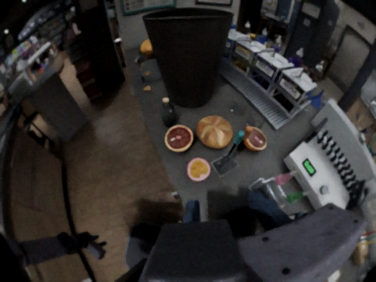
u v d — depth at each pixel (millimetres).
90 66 1431
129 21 615
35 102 746
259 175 341
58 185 864
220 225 50
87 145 1343
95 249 299
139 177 1192
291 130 430
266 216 94
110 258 713
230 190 320
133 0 509
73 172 1138
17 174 368
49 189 705
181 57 289
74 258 493
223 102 490
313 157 293
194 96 418
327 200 231
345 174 217
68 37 1215
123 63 2227
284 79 412
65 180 1067
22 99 1147
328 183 246
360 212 200
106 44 1420
